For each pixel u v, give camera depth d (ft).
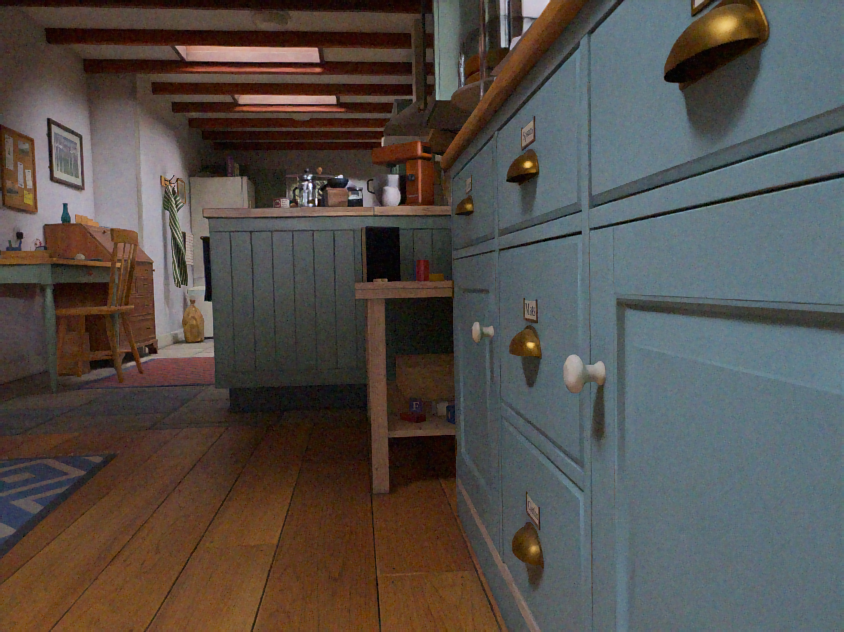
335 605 4.027
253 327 9.888
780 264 1.228
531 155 2.867
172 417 9.843
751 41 1.283
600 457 2.176
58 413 10.343
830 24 1.080
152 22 15.921
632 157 1.861
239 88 20.884
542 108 2.729
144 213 19.610
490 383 3.974
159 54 18.142
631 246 1.890
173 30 16.402
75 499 6.140
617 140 1.963
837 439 1.099
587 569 2.334
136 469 7.104
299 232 9.881
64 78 17.124
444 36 9.931
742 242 1.347
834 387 1.108
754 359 1.337
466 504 5.028
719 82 1.411
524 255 3.085
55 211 16.405
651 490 1.812
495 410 3.848
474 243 4.450
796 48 1.164
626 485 2.036
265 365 9.934
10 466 7.252
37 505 5.938
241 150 30.298
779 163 1.222
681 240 1.599
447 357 8.872
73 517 5.662
